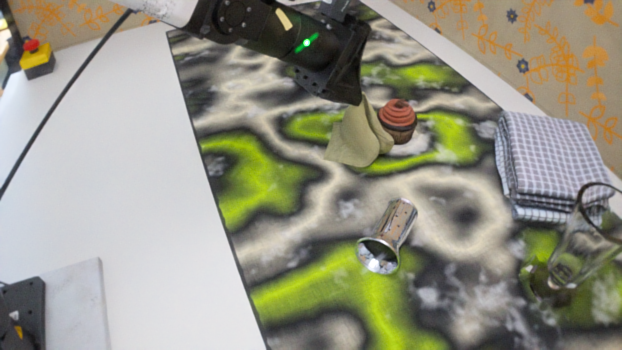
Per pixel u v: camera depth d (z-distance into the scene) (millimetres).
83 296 402
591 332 369
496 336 379
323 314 407
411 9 950
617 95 504
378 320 400
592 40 516
